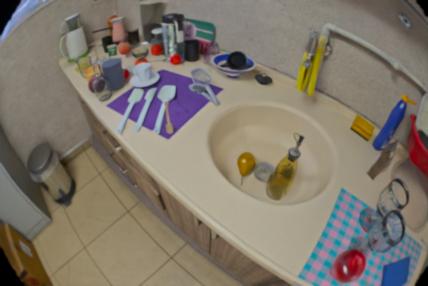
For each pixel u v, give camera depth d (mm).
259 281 728
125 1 1075
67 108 1306
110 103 695
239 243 386
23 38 622
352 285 289
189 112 671
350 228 400
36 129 1101
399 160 567
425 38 259
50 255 883
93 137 1626
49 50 917
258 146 798
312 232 402
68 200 1214
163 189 794
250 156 684
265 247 381
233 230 408
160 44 989
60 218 1132
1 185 571
